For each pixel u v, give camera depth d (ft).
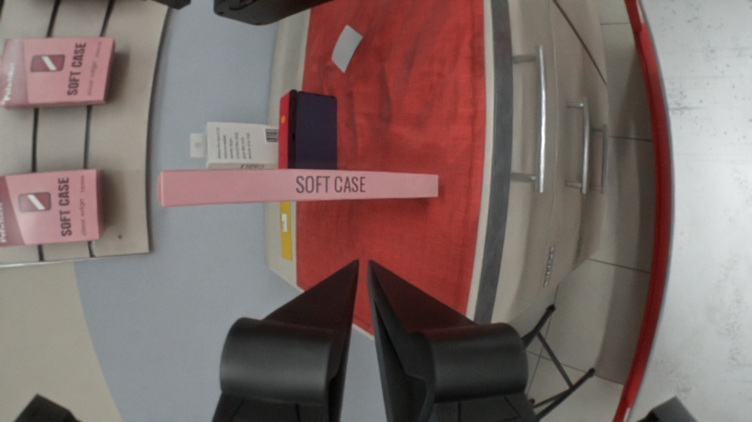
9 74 0.611
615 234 2.644
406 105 0.924
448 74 0.796
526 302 1.305
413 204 0.931
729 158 0.320
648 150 2.284
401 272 0.988
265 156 1.406
